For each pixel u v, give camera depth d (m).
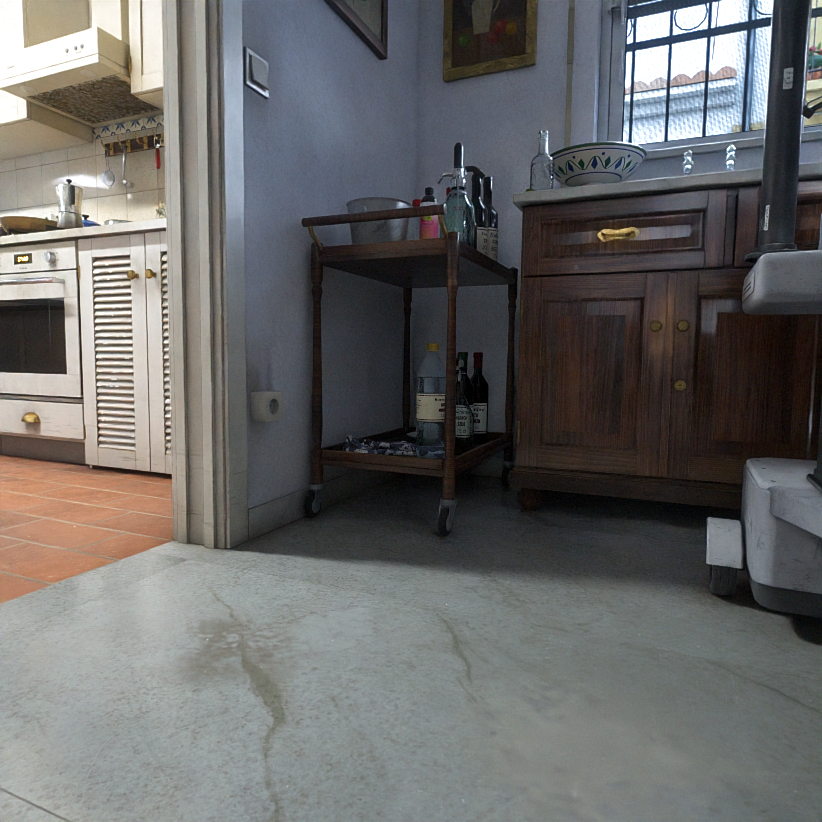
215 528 1.348
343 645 0.905
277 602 1.059
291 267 1.539
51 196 3.058
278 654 0.875
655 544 1.419
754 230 1.418
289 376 1.552
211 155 1.282
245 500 1.391
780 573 0.921
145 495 1.850
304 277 1.596
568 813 0.575
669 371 1.508
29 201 3.128
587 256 1.577
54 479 2.069
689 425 1.505
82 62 2.269
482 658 0.870
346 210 1.784
